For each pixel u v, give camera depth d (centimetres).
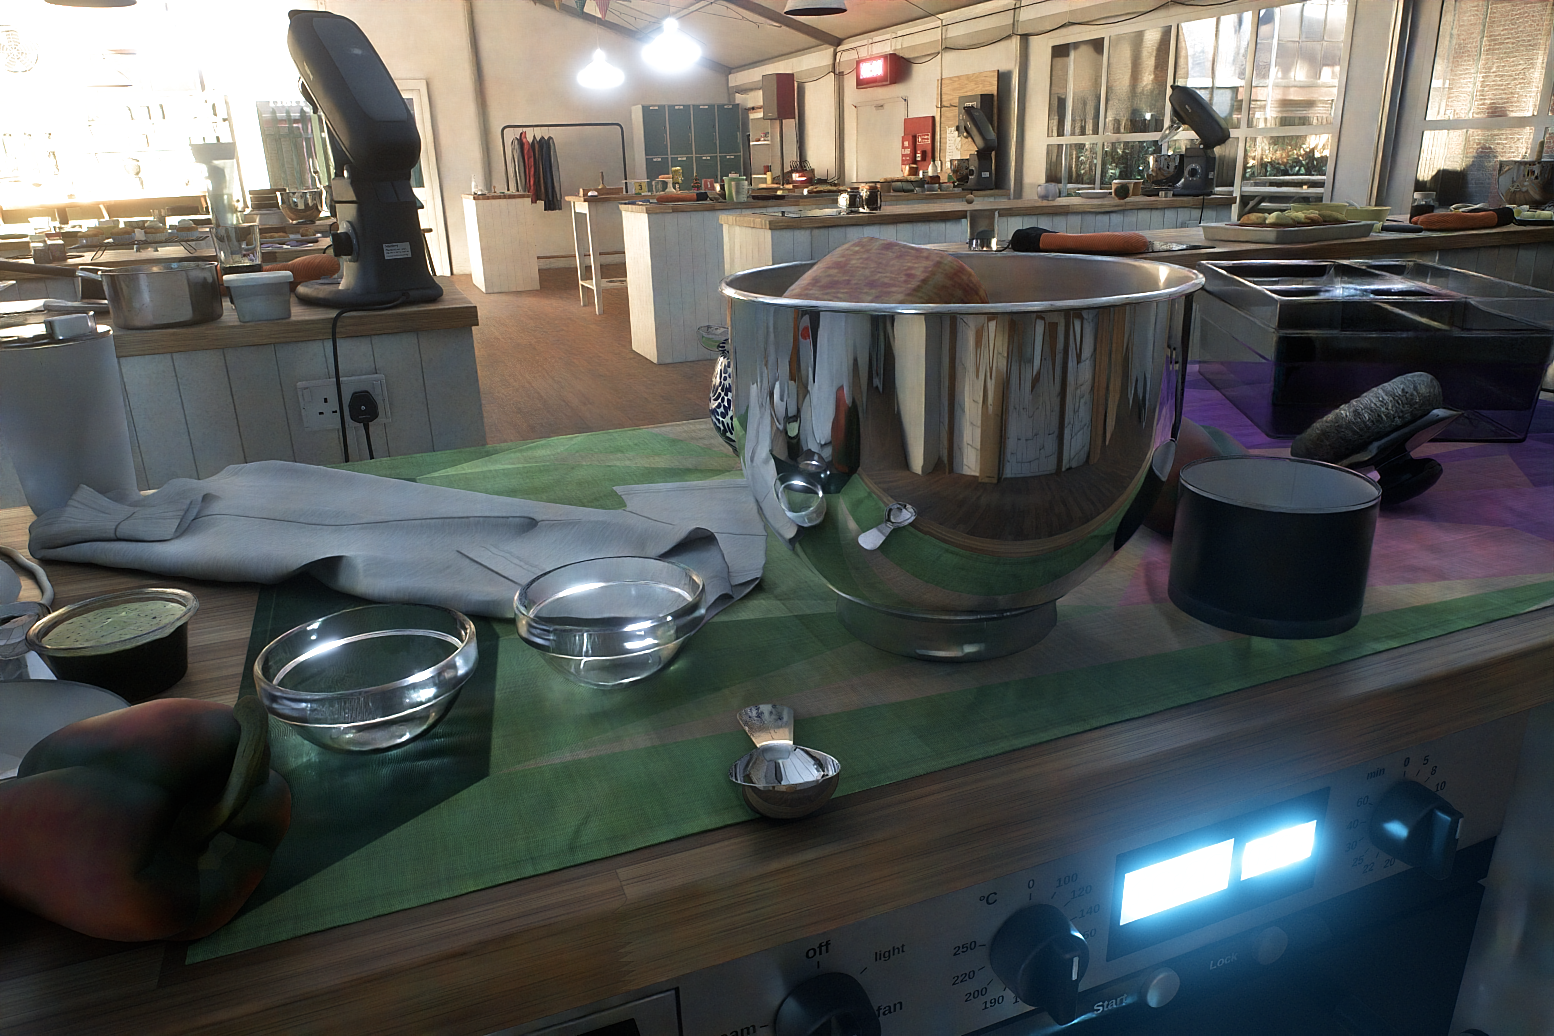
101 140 1028.7
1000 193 672.4
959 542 42.8
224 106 1058.9
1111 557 47.2
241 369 177.7
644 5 1055.7
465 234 1193.9
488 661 51.5
